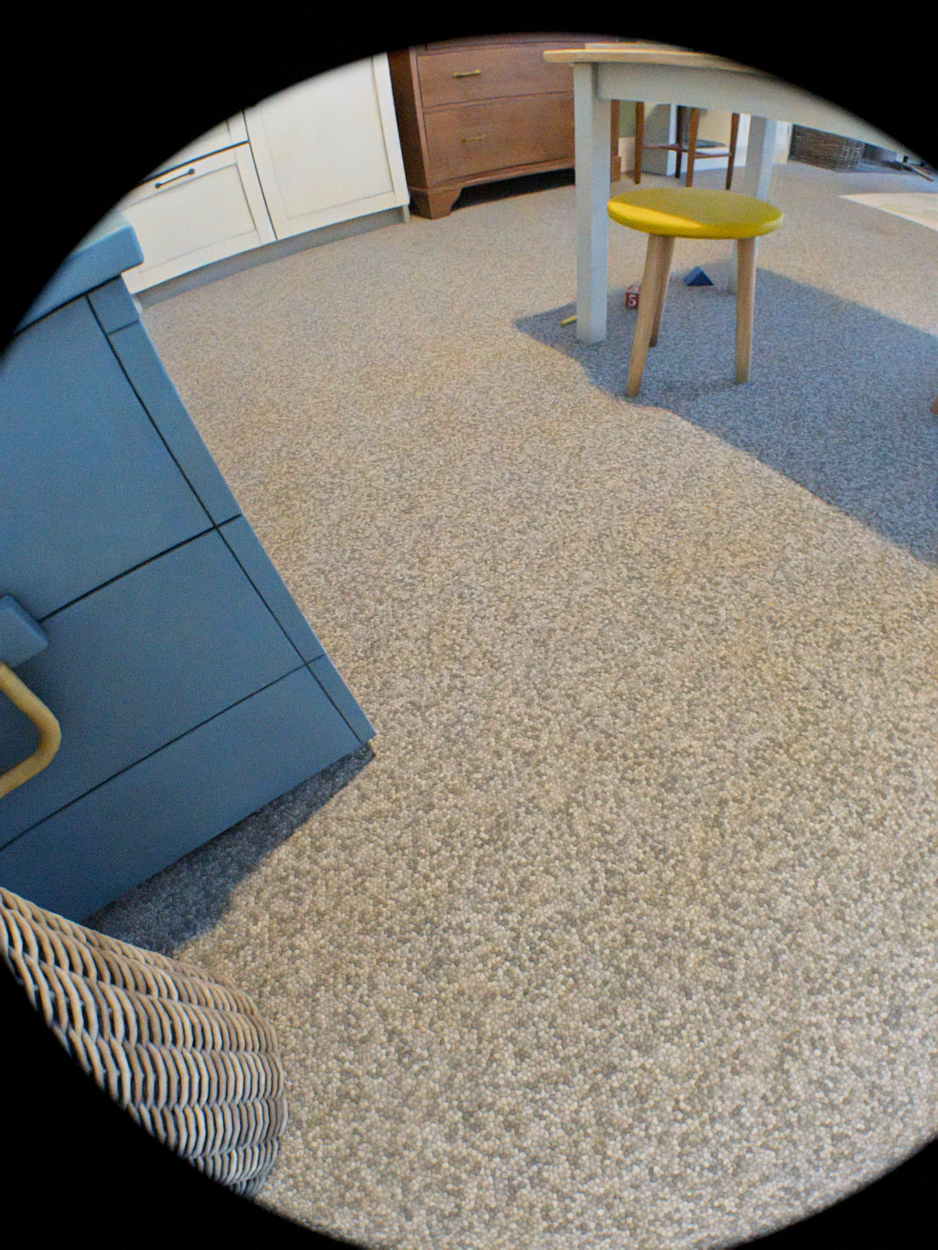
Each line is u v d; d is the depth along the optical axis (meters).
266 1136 0.334
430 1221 0.322
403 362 1.081
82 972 0.248
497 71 1.543
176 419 0.252
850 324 1.140
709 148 2.212
